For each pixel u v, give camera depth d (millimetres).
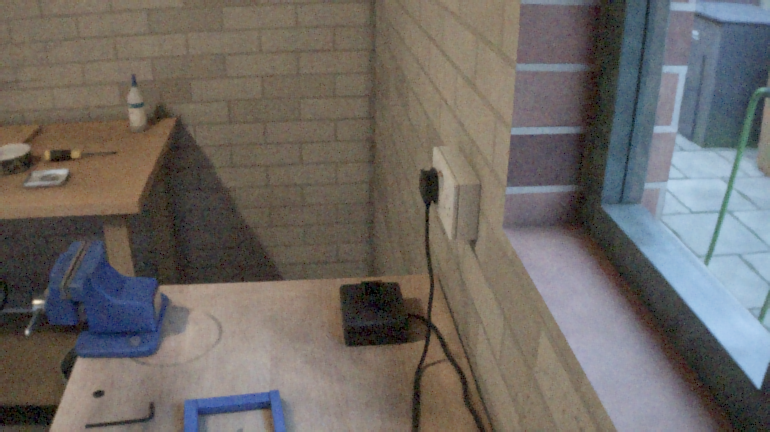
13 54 2034
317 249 2444
